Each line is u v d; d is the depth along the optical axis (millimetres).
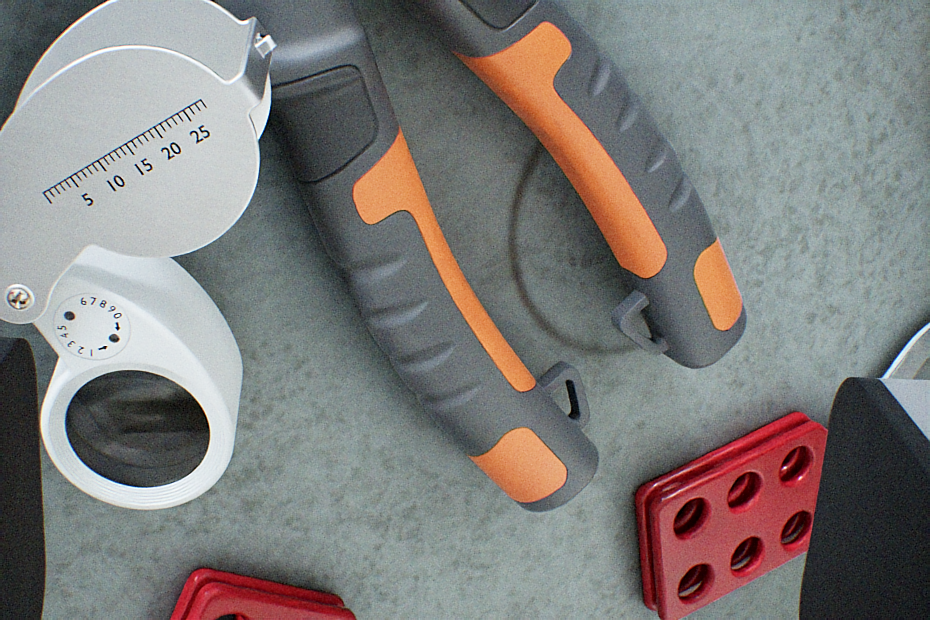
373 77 239
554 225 294
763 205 320
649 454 330
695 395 330
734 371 334
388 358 285
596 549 332
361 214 247
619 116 265
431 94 269
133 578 274
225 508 279
